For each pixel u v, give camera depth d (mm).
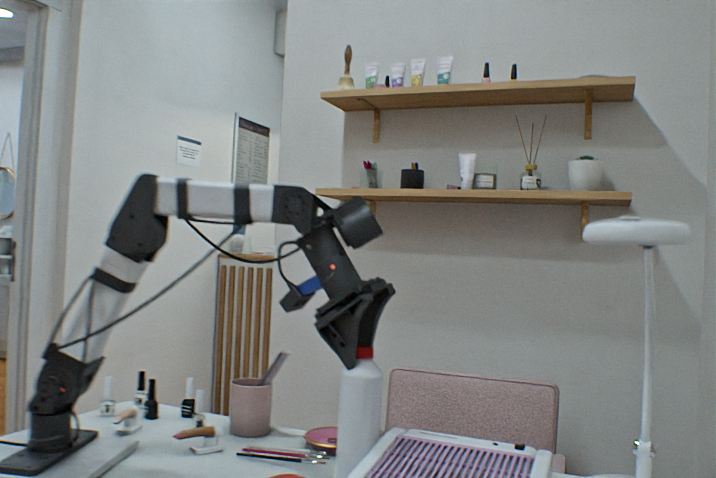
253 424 1137
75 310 2586
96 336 927
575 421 1762
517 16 1860
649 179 1708
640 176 1717
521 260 1835
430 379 1665
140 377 1286
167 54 3148
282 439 1137
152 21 3031
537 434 1553
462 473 786
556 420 1555
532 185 1718
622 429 1713
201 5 3388
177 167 3266
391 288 930
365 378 895
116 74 2826
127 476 914
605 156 1754
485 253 1877
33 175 2433
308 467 998
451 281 1914
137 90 2960
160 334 3190
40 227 2462
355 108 2013
